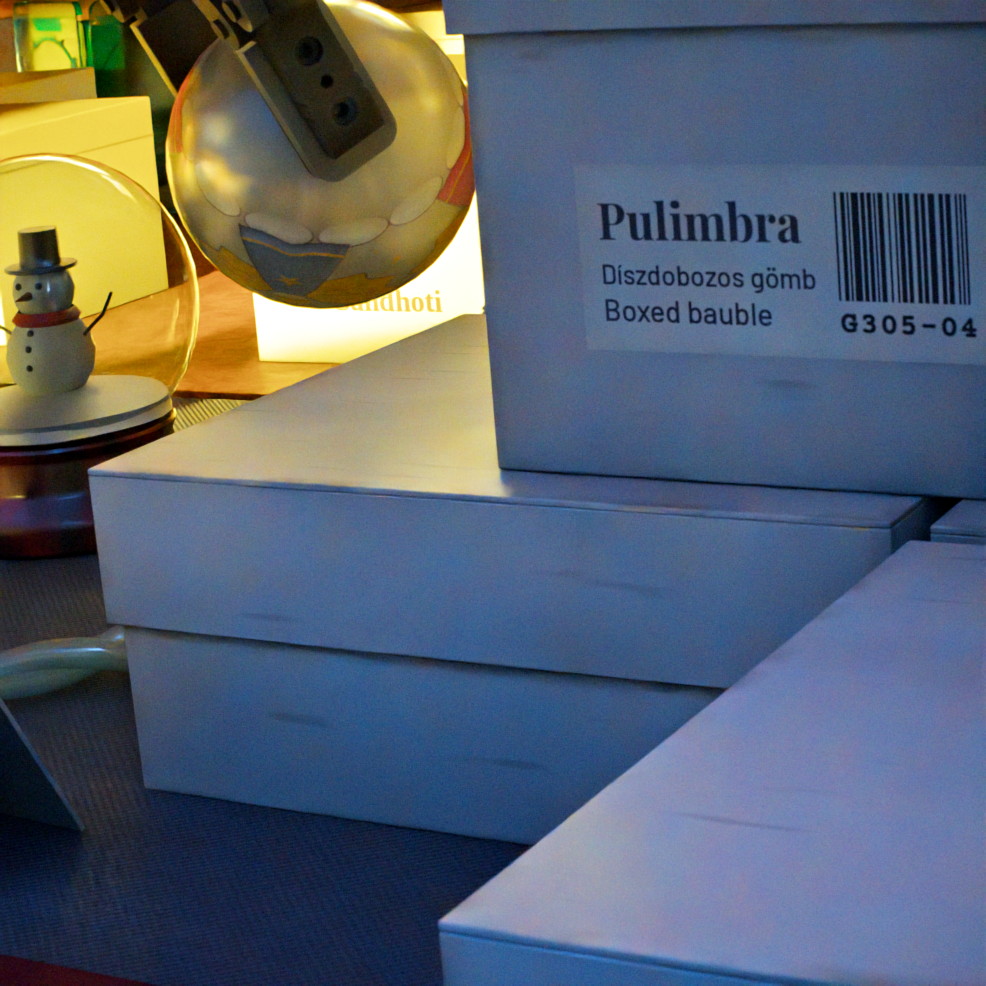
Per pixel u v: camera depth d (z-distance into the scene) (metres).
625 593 0.394
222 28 0.530
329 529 0.419
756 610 0.383
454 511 0.406
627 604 0.394
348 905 0.401
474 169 0.404
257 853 0.425
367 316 1.007
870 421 0.380
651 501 0.390
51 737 0.489
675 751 0.285
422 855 0.419
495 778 0.418
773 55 0.372
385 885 0.407
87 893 0.413
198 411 0.768
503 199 0.402
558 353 0.405
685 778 0.277
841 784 0.271
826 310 0.379
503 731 0.415
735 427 0.392
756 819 0.263
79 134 1.161
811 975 0.226
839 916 0.238
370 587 0.418
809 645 0.317
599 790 0.409
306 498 0.420
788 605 0.380
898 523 0.372
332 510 0.418
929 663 0.306
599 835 0.263
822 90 0.370
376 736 0.428
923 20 0.357
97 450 0.617
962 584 0.336
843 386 0.381
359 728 0.430
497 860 0.414
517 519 0.400
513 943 0.242
